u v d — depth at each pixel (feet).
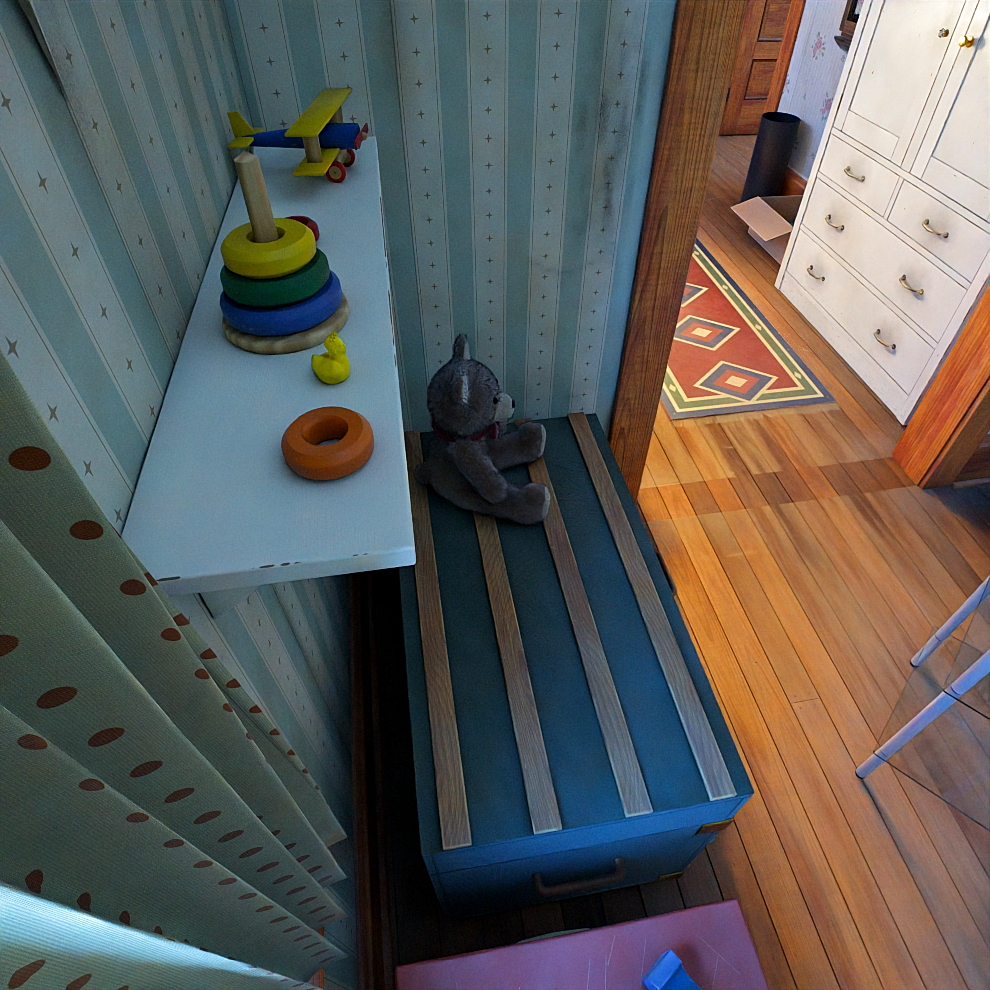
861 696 5.093
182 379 1.787
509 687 3.272
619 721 3.140
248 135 2.742
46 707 0.798
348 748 4.048
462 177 3.710
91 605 0.905
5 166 1.103
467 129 3.522
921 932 3.939
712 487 6.738
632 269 4.330
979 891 4.088
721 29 3.281
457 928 4.023
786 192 11.462
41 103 1.242
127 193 1.640
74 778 0.700
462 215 3.875
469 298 4.295
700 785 2.945
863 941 3.921
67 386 1.252
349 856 3.582
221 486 1.493
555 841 2.941
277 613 2.717
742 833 4.399
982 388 5.776
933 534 6.264
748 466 6.955
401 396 4.795
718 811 3.049
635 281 4.350
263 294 1.757
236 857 1.360
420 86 3.327
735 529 6.335
